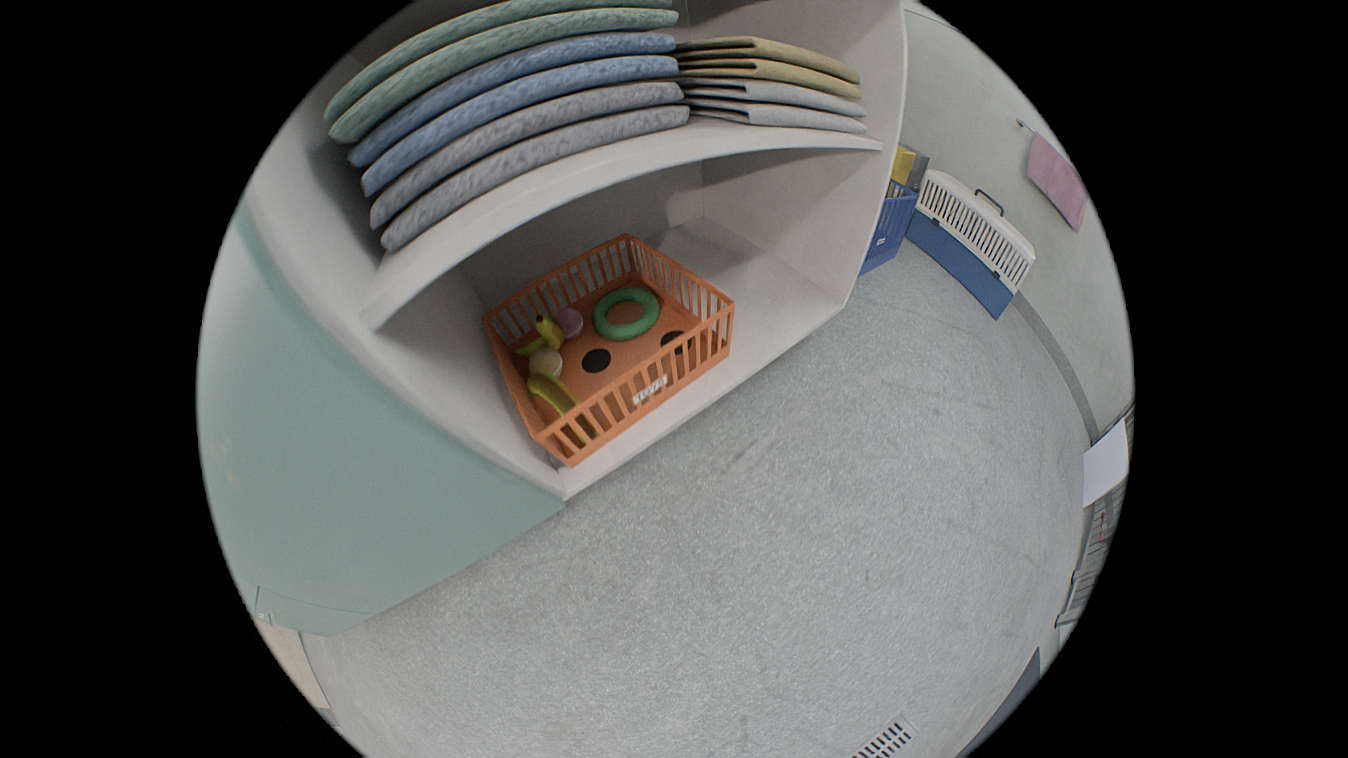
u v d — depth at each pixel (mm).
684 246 716
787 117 194
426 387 185
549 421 495
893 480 483
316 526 117
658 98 165
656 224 737
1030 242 411
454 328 319
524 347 553
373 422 133
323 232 71
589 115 158
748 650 372
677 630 406
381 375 136
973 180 550
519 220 152
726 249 695
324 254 76
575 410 355
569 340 583
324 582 143
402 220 133
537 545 501
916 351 627
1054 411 408
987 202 552
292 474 83
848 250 472
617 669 371
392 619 379
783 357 656
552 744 257
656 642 397
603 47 106
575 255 674
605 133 171
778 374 636
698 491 531
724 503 515
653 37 111
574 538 505
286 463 76
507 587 456
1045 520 264
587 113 154
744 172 557
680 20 250
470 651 372
